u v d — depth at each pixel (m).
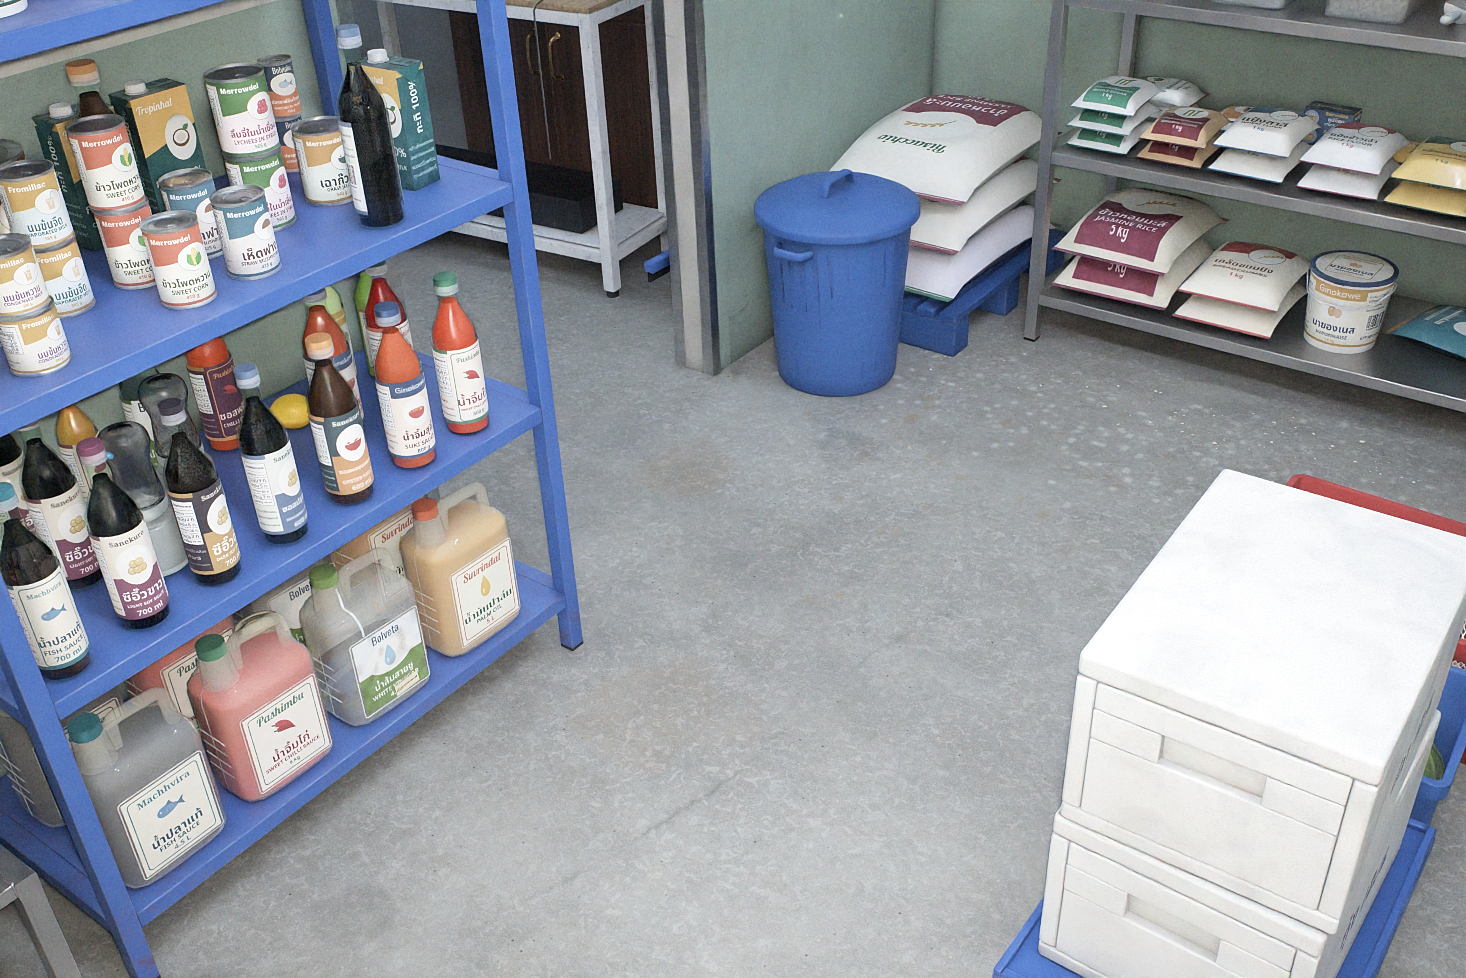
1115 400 3.521
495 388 2.546
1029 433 3.405
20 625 1.788
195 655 2.328
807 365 3.554
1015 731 2.544
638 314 4.034
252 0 2.294
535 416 2.476
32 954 2.210
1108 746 1.685
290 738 2.266
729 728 2.579
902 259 3.449
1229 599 1.713
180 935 2.230
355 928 2.228
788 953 2.156
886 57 3.923
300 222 2.152
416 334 3.981
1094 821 1.755
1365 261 3.371
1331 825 1.546
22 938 2.237
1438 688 1.826
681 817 2.400
